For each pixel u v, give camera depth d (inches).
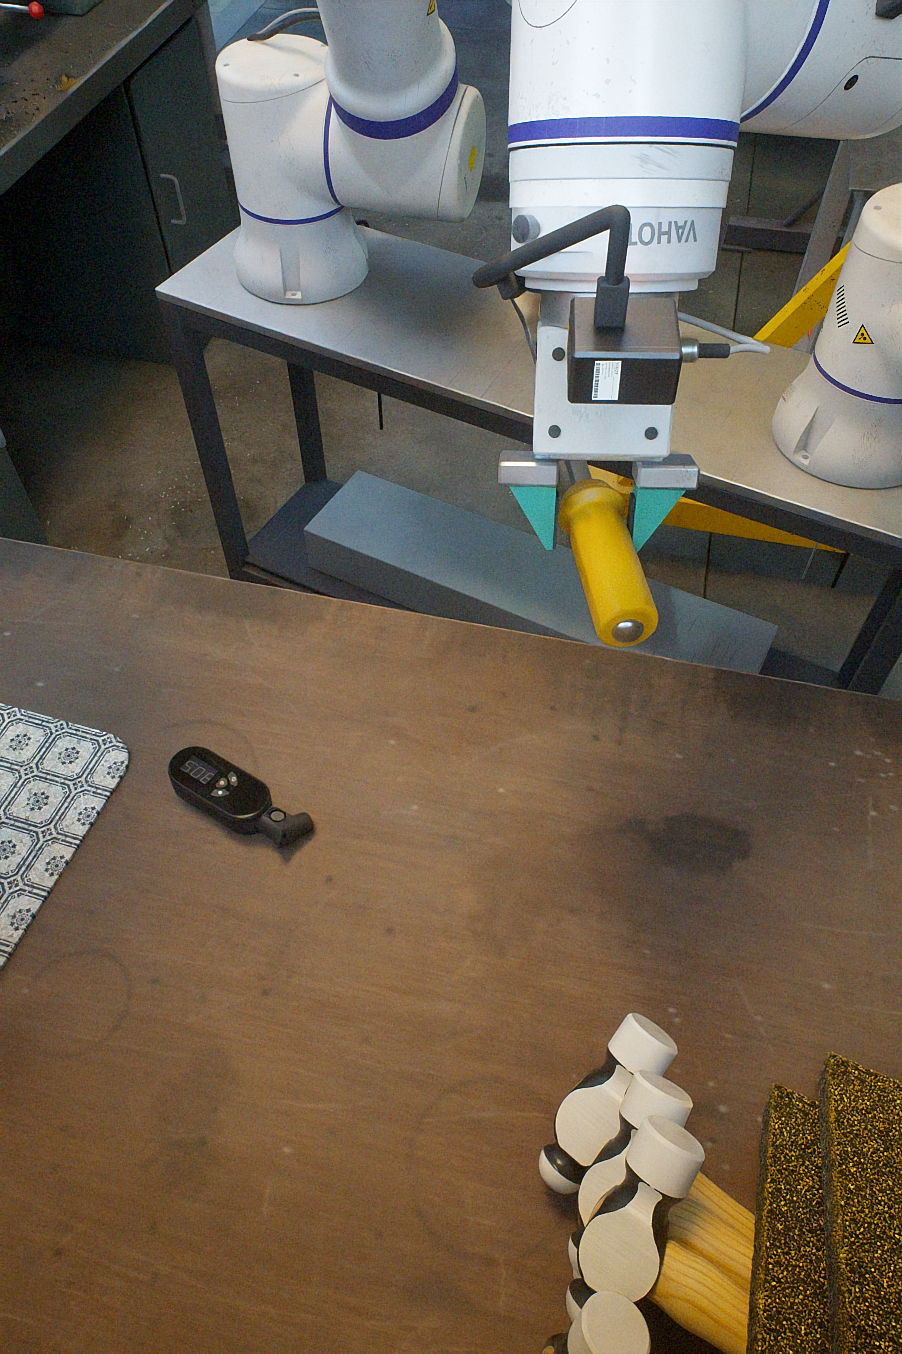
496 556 68.97
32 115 70.52
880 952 25.28
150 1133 22.53
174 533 84.33
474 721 29.71
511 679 30.73
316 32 152.73
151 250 89.54
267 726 29.56
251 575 74.27
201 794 26.82
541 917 25.79
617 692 30.42
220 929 25.55
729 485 47.00
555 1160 20.92
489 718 29.77
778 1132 20.99
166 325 58.72
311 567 73.58
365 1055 23.59
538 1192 21.81
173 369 98.98
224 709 29.95
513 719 29.75
